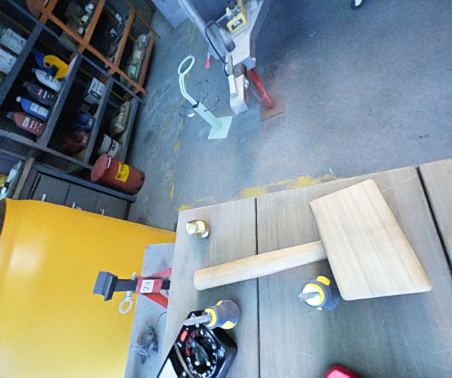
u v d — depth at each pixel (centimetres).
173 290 41.8
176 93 236.8
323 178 110.8
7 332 60.6
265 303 30.7
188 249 42.9
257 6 113.0
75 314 74.0
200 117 194.4
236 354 30.7
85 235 90.4
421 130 92.5
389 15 118.2
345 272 21.6
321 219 24.6
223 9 127.7
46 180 156.3
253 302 31.8
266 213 35.2
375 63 114.1
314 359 25.3
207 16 131.5
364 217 21.9
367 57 117.9
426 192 24.5
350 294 20.8
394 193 25.9
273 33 171.8
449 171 23.6
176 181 184.6
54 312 69.4
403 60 106.2
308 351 25.9
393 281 19.1
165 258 86.5
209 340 30.6
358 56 121.3
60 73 212.9
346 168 105.7
